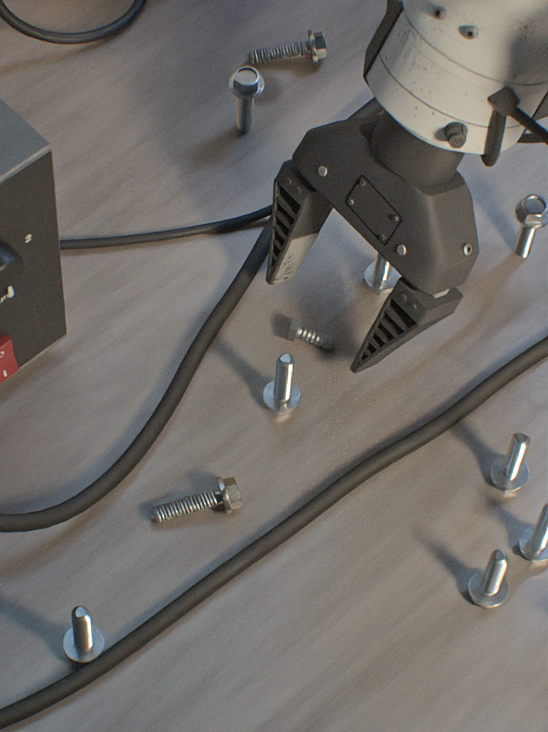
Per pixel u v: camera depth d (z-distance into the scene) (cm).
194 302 109.3
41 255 97.7
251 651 98.2
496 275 111.4
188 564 100.6
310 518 101.6
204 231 111.4
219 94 117.5
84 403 105.4
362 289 110.4
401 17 91.6
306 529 102.0
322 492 102.3
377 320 102.0
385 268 108.4
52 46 118.8
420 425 105.8
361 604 99.9
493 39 89.0
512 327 109.5
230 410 105.7
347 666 98.0
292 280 110.5
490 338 109.1
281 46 118.3
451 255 97.7
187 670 97.5
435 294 99.7
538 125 91.8
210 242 111.6
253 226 112.4
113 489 102.7
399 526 102.4
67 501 100.0
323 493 102.2
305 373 107.2
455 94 90.8
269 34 120.2
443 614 99.8
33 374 106.2
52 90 117.0
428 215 96.7
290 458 104.3
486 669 98.3
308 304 109.7
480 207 113.9
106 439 104.3
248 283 109.4
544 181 115.2
